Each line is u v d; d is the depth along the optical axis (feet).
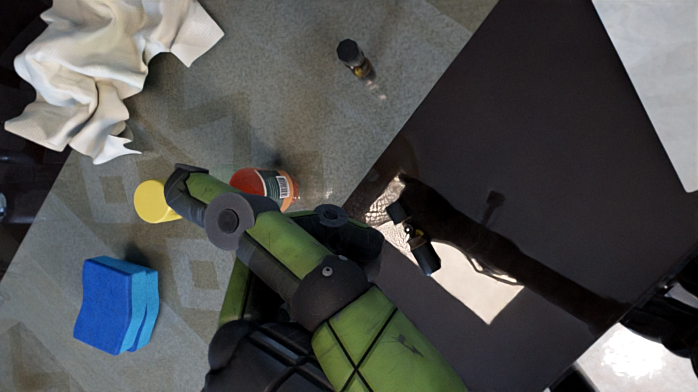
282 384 0.277
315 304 0.303
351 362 0.275
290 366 0.287
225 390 0.289
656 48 1.031
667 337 1.357
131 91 1.462
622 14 1.046
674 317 1.373
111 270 1.354
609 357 3.330
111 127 1.498
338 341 0.285
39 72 1.284
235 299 0.341
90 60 1.333
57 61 1.262
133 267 1.412
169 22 1.308
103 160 1.459
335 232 0.462
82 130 1.369
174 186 0.361
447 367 0.297
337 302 0.299
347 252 0.465
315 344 0.297
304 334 0.311
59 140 1.383
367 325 0.288
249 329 0.319
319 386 0.278
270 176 1.118
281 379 0.280
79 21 1.518
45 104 1.545
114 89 1.462
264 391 0.278
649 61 1.037
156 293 1.508
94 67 1.301
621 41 1.051
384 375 0.269
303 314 0.306
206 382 0.308
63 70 1.352
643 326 1.471
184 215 0.365
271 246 0.324
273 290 0.339
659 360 3.232
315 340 0.297
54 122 1.535
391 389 0.265
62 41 1.260
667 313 1.407
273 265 0.320
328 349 0.287
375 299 0.308
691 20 1.007
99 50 1.373
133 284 1.365
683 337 1.298
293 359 0.292
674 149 1.037
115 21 1.380
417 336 0.301
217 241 0.341
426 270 1.181
